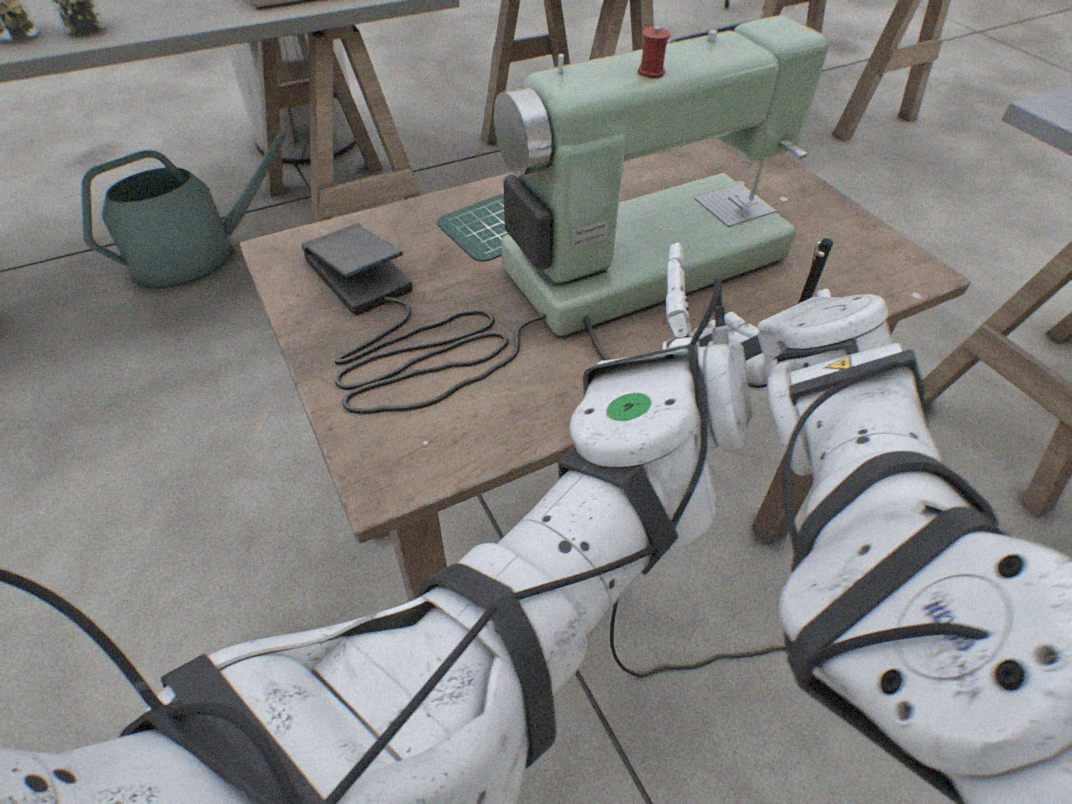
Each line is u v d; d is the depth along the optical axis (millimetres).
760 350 702
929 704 247
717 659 1356
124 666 289
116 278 2094
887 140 2731
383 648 373
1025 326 2017
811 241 1051
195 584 1442
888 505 360
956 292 993
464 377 852
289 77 2321
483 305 942
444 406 820
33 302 2015
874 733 324
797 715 1289
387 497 735
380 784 280
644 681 1326
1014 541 265
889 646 276
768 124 863
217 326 1961
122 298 2034
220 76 3006
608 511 417
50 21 1454
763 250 967
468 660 361
